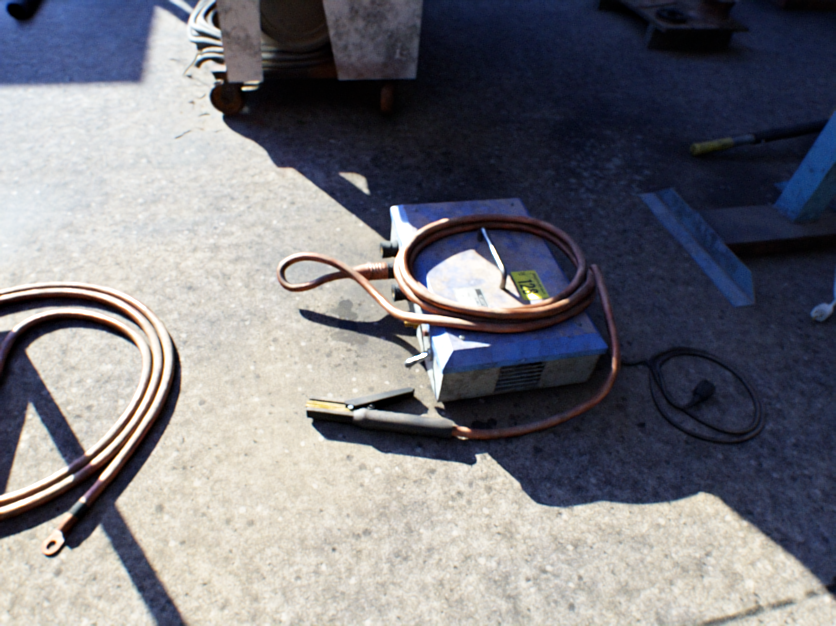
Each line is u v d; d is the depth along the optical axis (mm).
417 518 870
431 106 1828
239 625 748
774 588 843
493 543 853
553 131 1782
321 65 1624
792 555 881
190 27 1756
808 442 1034
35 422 926
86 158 1458
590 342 989
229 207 1368
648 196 1557
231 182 1440
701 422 1039
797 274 1379
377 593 790
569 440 992
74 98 1665
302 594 781
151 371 1002
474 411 1017
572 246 1125
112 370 1010
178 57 1917
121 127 1577
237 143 1571
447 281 1051
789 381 1134
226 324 1109
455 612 782
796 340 1218
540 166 1627
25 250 1204
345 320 1143
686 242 1423
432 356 1004
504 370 983
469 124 1765
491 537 859
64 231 1256
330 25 1520
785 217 1450
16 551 787
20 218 1274
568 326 997
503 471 939
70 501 842
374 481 906
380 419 951
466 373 964
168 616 748
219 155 1522
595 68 2165
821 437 1044
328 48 1618
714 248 1377
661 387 1069
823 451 1023
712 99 2059
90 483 863
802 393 1115
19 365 1000
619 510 908
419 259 1092
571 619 789
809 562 876
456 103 1858
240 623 749
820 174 1351
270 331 1106
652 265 1354
